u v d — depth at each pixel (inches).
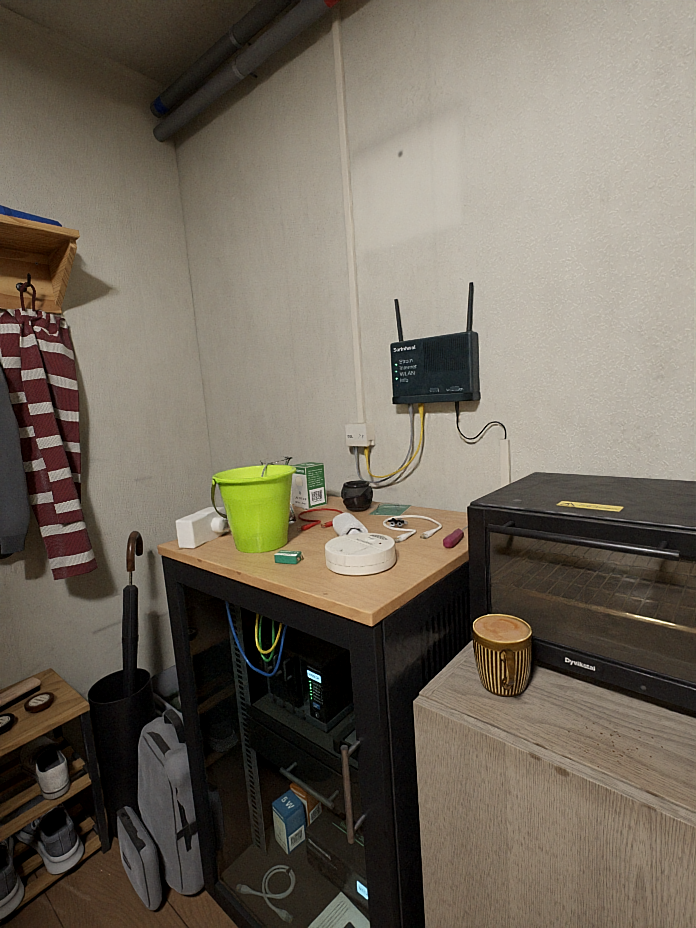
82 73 58.76
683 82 31.51
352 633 26.89
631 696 26.08
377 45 45.33
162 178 67.09
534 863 23.51
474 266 42.56
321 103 50.59
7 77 53.03
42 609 57.90
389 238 47.79
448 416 46.63
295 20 47.37
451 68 41.15
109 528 63.56
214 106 61.59
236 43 53.56
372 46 45.69
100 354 61.71
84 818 57.51
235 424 69.60
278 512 36.33
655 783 20.50
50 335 55.73
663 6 31.58
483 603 30.23
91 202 60.12
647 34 32.32
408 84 43.92
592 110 35.00
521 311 40.52
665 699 24.13
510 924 25.06
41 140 55.72
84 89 59.00
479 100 40.06
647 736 23.16
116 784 53.15
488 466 44.73
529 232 39.11
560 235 37.65
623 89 33.62
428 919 29.01
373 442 52.75
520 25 37.20
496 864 25.03
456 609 33.08
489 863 25.32
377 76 45.84
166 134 64.99
